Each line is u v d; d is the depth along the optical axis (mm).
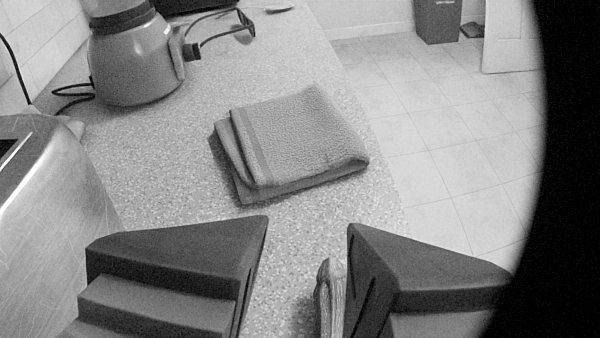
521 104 1221
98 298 52
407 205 1194
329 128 406
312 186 374
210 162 469
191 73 702
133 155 534
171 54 618
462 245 903
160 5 1021
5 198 195
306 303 262
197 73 694
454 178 1163
